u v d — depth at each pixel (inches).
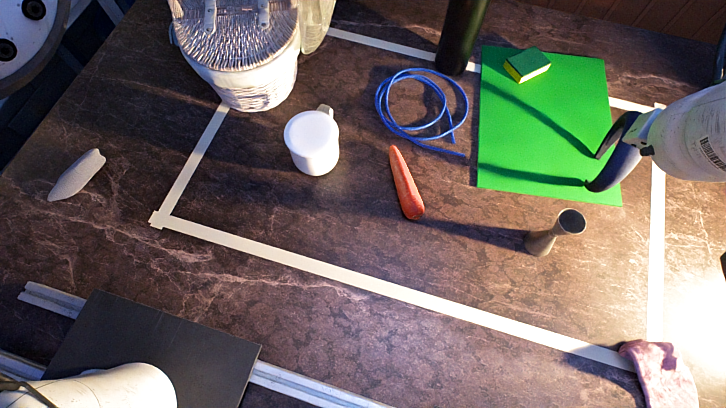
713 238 26.37
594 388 22.63
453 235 26.32
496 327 23.94
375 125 29.84
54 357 21.76
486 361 23.17
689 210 27.19
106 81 31.36
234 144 29.07
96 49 70.47
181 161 28.46
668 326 24.05
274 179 27.92
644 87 31.50
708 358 23.32
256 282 24.95
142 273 25.13
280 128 29.67
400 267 25.41
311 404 22.19
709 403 22.36
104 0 44.65
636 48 33.18
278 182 27.83
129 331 22.34
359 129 29.69
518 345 23.54
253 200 27.25
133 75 31.62
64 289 24.69
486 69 31.92
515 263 25.58
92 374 18.96
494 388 22.59
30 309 24.18
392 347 23.44
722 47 14.26
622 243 26.18
